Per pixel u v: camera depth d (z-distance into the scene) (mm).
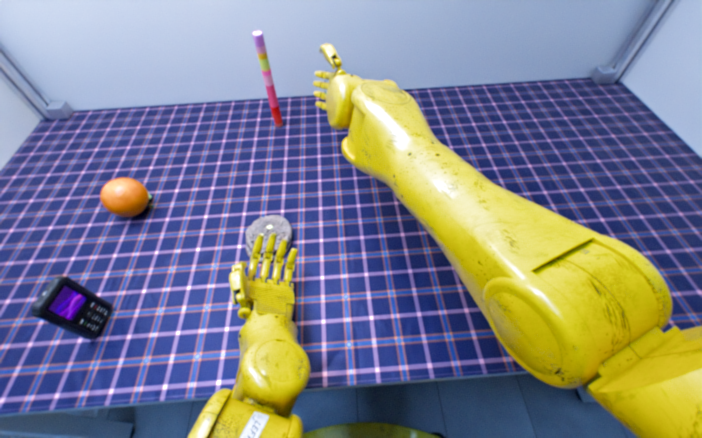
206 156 816
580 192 712
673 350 196
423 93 953
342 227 674
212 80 906
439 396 1175
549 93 936
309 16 792
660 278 218
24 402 495
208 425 285
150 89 914
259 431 299
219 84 916
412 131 363
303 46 849
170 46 826
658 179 728
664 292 217
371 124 382
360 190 734
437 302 572
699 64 755
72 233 684
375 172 400
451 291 583
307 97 958
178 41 818
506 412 1140
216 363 521
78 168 803
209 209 713
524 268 231
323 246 647
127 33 795
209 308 577
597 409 1138
